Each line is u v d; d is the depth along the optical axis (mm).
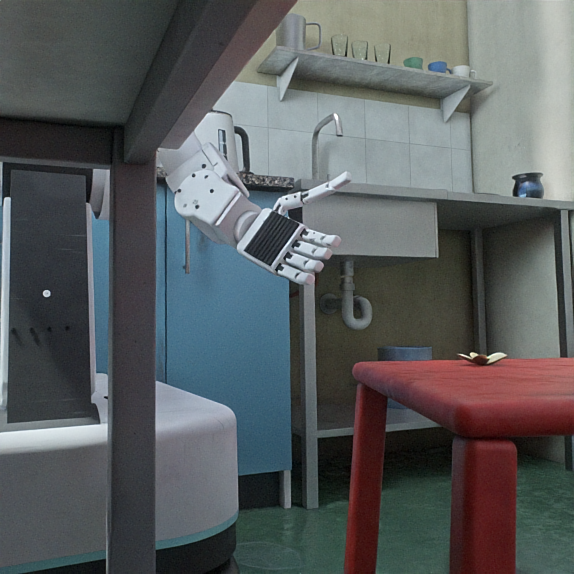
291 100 2247
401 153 2409
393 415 1898
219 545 784
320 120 2285
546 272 2162
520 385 491
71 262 813
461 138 2524
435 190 1824
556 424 400
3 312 763
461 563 393
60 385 757
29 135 617
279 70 2196
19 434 684
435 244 1872
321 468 2063
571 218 2064
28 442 678
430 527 1469
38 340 764
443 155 2484
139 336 633
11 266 780
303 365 1658
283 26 2102
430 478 1916
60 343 773
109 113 604
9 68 494
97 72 504
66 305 792
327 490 1798
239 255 1616
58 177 844
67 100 567
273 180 1626
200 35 355
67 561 681
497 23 2416
